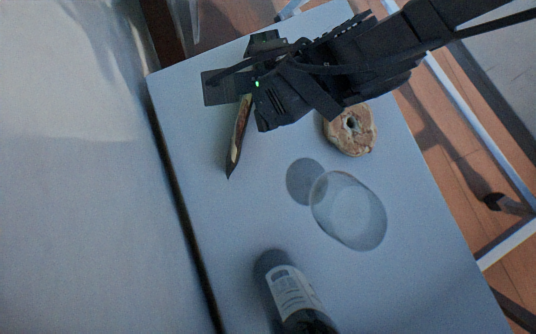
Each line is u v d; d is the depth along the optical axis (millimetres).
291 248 548
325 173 575
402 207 563
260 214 559
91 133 295
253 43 549
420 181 573
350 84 392
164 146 725
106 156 314
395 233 554
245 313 526
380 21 357
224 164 578
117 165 338
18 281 143
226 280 537
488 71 583
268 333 521
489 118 1348
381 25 331
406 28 318
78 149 254
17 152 174
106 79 419
